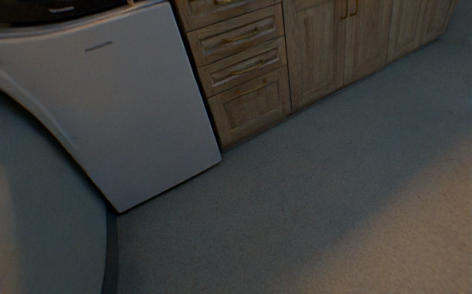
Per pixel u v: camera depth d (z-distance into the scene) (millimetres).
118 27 813
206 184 1251
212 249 979
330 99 1668
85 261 810
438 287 800
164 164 1134
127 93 919
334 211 1034
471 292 801
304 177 1196
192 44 1000
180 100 1039
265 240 979
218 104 1184
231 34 1069
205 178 1283
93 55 809
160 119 1030
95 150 945
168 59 943
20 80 749
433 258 848
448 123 1324
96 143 936
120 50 846
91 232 894
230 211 1109
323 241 940
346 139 1354
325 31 1329
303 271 864
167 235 1053
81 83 825
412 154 1200
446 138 1243
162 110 1018
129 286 915
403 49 1783
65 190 850
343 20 1359
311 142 1375
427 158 1165
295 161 1284
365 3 1391
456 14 1949
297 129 1477
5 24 864
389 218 967
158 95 983
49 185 787
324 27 1313
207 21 991
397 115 1443
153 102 985
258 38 1140
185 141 1138
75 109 849
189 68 1000
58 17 838
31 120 858
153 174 1127
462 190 1018
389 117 1440
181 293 865
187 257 964
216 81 1133
